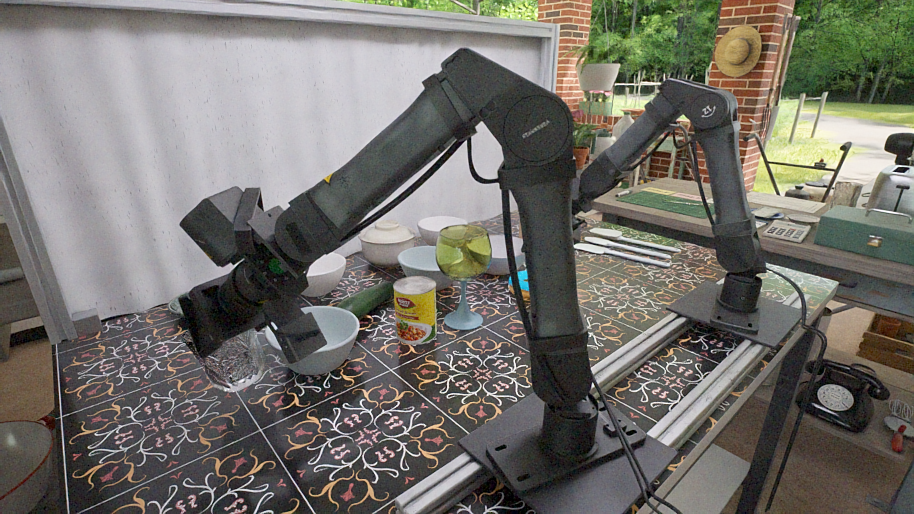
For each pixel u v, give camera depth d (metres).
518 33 1.359
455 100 0.391
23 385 2.041
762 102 3.859
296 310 0.516
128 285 0.920
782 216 1.643
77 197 0.836
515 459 0.518
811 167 2.799
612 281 1.078
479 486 0.537
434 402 0.680
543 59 1.498
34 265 0.786
